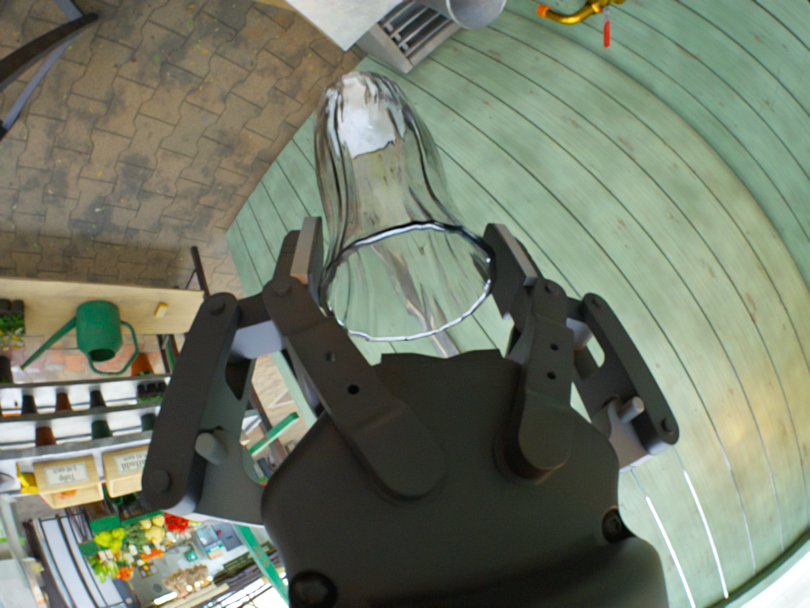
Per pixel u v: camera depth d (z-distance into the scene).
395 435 0.051
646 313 0.545
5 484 0.259
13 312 0.477
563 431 0.053
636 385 0.070
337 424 0.056
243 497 0.052
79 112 0.478
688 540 0.408
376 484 0.051
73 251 0.815
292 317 0.076
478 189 0.749
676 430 0.060
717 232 0.439
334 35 0.233
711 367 0.451
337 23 0.221
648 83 0.473
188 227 1.190
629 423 0.070
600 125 0.578
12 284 0.461
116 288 0.840
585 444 0.059
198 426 0.054
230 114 0.893
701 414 0.455
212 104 0.814
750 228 0.382
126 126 0.652
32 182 0.486
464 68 0.759
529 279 0.100
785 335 0.323
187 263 1.350
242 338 0.081
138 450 0.632
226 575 4.378
